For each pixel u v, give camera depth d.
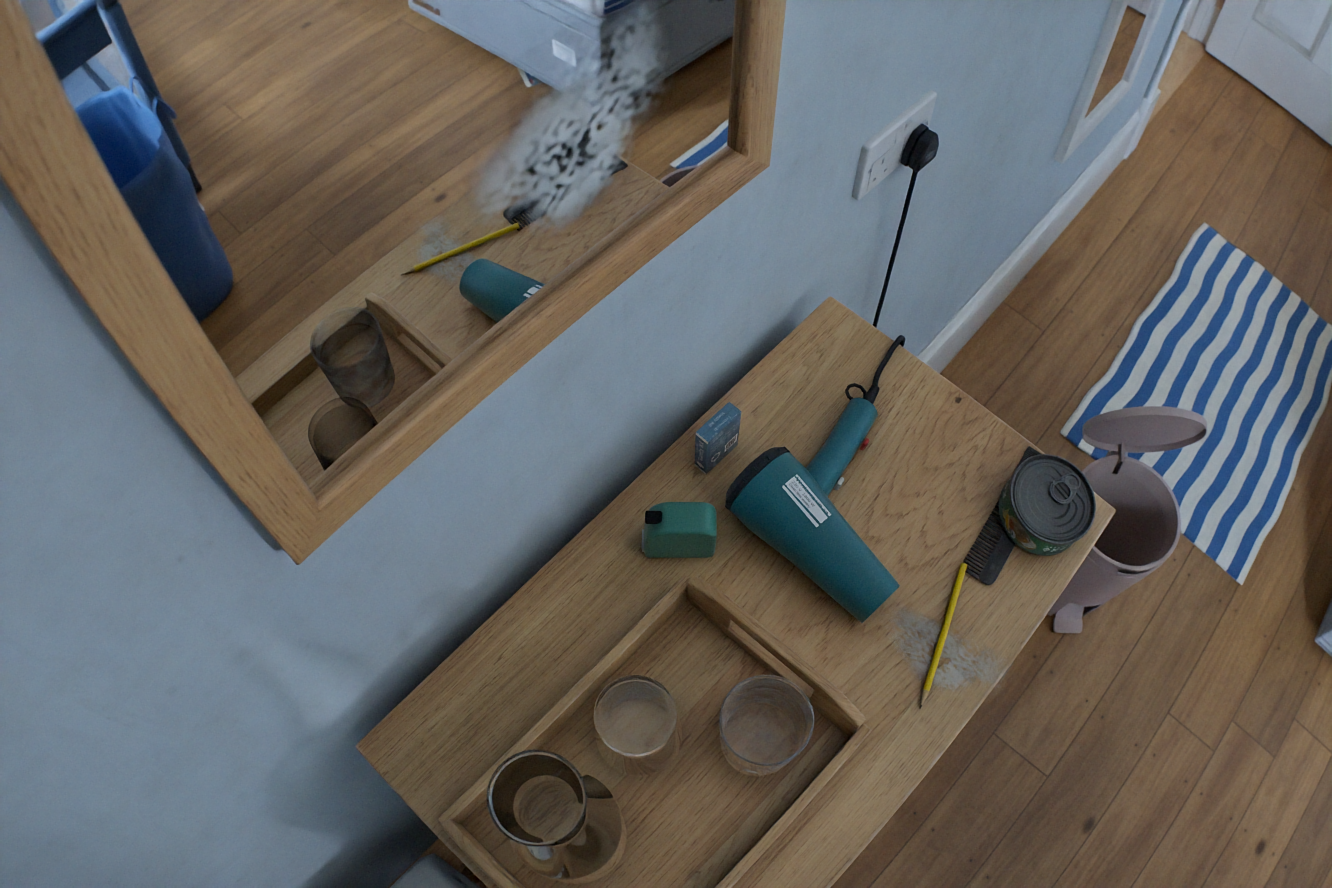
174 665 0.591
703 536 0.900
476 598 0.938
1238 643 1.757
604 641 0.910
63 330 0.368
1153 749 1.657
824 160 0.921
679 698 0.875
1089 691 1.722
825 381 1.052
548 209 0.604
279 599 0.655
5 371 0.350
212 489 0.525
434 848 1.132
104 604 0.496
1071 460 1.970
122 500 0.465
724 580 0.940
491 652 0.903
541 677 0.892
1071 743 1.672
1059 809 1.610
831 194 0.992
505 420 0.763
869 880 1.561
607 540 0.960
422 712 0.872
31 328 0.351
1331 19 2.246
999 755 1.667
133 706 0.575
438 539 0.798
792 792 0.831
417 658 0.914
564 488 0.939
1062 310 2.167
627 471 1.041
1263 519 1.892
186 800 0.707
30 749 0.499
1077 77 1.530
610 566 0.947
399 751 0.853
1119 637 1.774
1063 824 1.596
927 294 1.613
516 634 0.912
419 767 0.846
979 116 1.221
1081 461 1.969
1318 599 1.797
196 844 0.766
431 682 0.887
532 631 0.914
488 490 0.815
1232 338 2.137
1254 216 2.365
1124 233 2.300
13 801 0.506
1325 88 2.435
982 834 1.595
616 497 0.984
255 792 0.804
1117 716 1.694
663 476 0.995
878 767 0.849
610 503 0.981
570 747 0.851
